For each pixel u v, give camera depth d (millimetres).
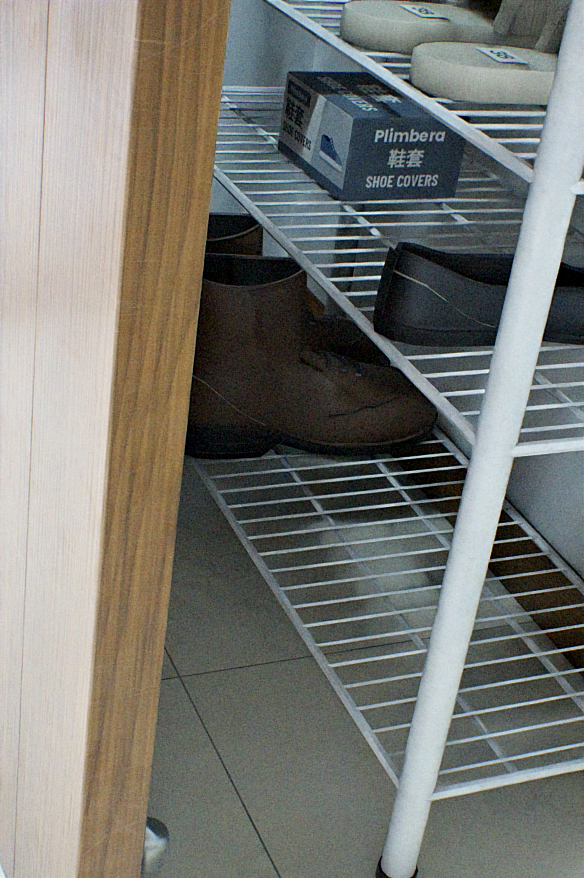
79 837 752
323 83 1176
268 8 1571
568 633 1224
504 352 769
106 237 598
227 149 1639
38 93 660
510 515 1271
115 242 589
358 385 1300
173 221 588
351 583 1294
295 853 991
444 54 842
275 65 1609
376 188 1139
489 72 824
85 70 597
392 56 916
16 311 738
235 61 1588
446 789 938
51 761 783
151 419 634
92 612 681
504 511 1305
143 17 538
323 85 1170
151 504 659
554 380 1223
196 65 558
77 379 658
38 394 719
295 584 1281
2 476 806
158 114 561
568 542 1225
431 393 850
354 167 1120
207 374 1241
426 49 848
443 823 1036
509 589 1309
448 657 870
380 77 874
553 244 735
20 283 725
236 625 1216
